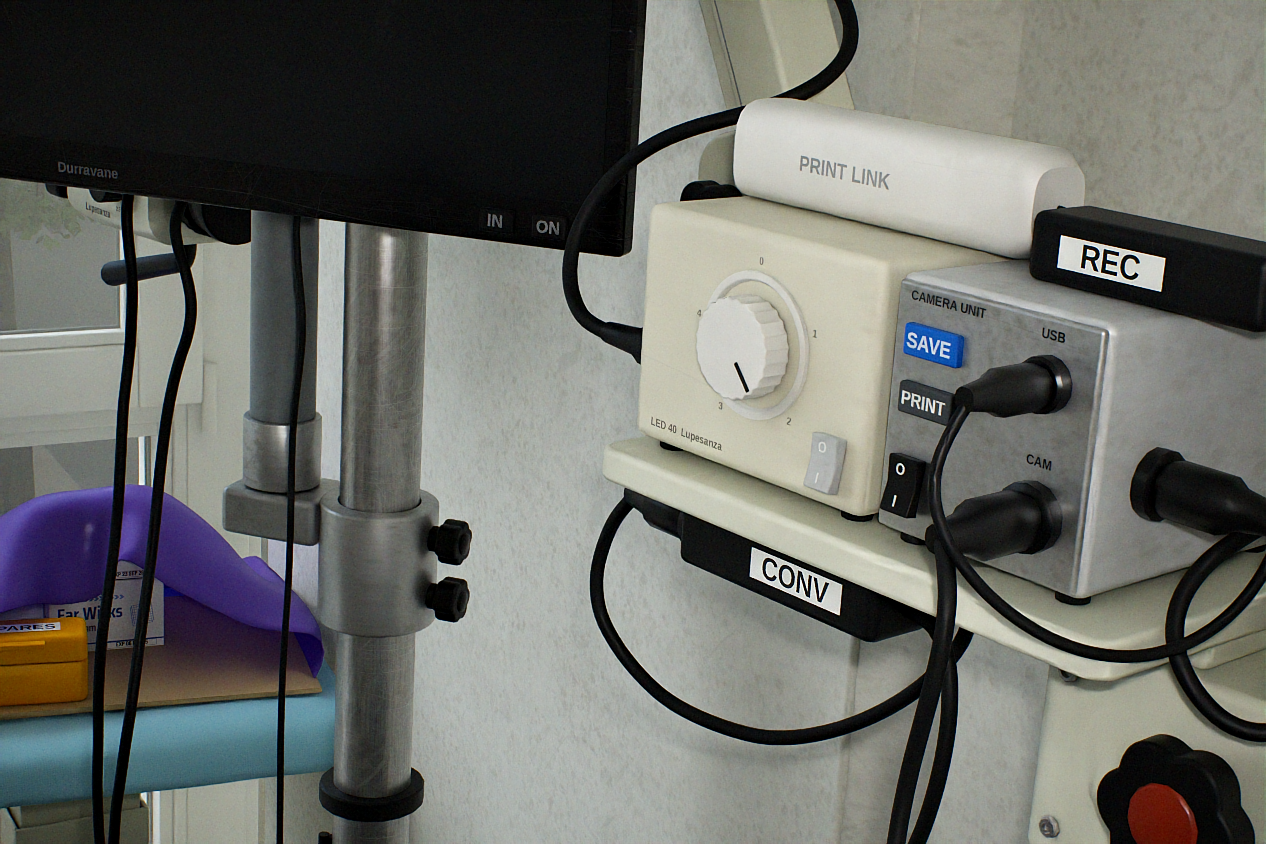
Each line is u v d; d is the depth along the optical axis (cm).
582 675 133.2
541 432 135.6
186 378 199.9
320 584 113.2
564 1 88.5
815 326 71.5
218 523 218.7
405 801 116.1
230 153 95.9
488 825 148.5
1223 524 62.6
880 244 71.7
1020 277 68.4
